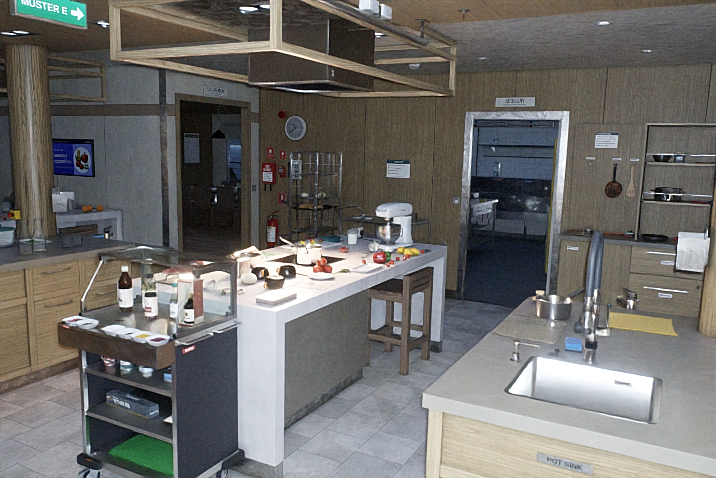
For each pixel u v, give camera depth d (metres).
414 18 3.497
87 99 6.590
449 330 5.839
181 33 4.172
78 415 3.831
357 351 4.423
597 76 6.058
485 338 2.687
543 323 2.873
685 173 5.787
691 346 2.650
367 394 4.275
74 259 4.454
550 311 2.997
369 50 4.186
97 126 7.160
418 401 4.179
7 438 3.514
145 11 3.401
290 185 7.187
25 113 4.898
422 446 3.548
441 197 6.994
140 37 4.375
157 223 6.897
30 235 5.050
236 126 15.089
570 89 6.192
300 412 3.843
